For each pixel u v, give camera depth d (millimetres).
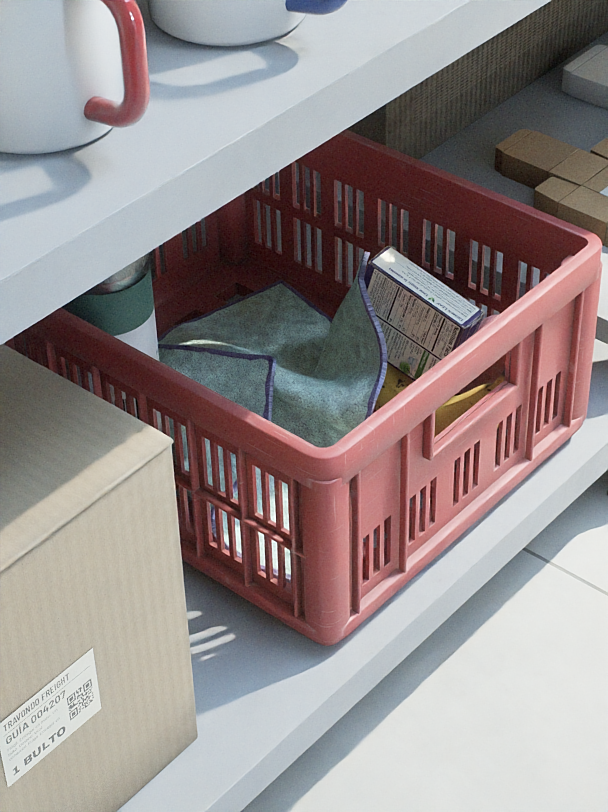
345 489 1039
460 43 903
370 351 1238
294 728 1078
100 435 918
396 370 1272
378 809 1174
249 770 1053
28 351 1185
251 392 1254
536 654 1280
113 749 996
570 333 1211
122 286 1148
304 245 1388
